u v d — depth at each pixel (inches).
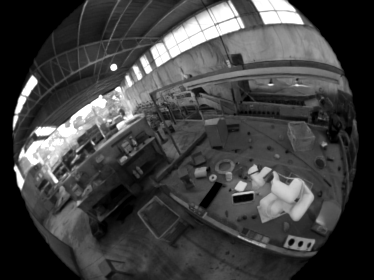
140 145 108.32
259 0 50.59
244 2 66.12
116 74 302.42
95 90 296.19
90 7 33.56
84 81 224.75
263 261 29.44
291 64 15.45
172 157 133.97
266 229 27.18
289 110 80.38
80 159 193.84
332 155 28.58
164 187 50.48
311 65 11.75
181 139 160.40
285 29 60.66
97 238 65.36
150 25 130.59
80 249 51.91
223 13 96.17
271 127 67.29
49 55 54.35
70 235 66.56
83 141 324.77
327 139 36.32
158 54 219.83
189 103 166.16
